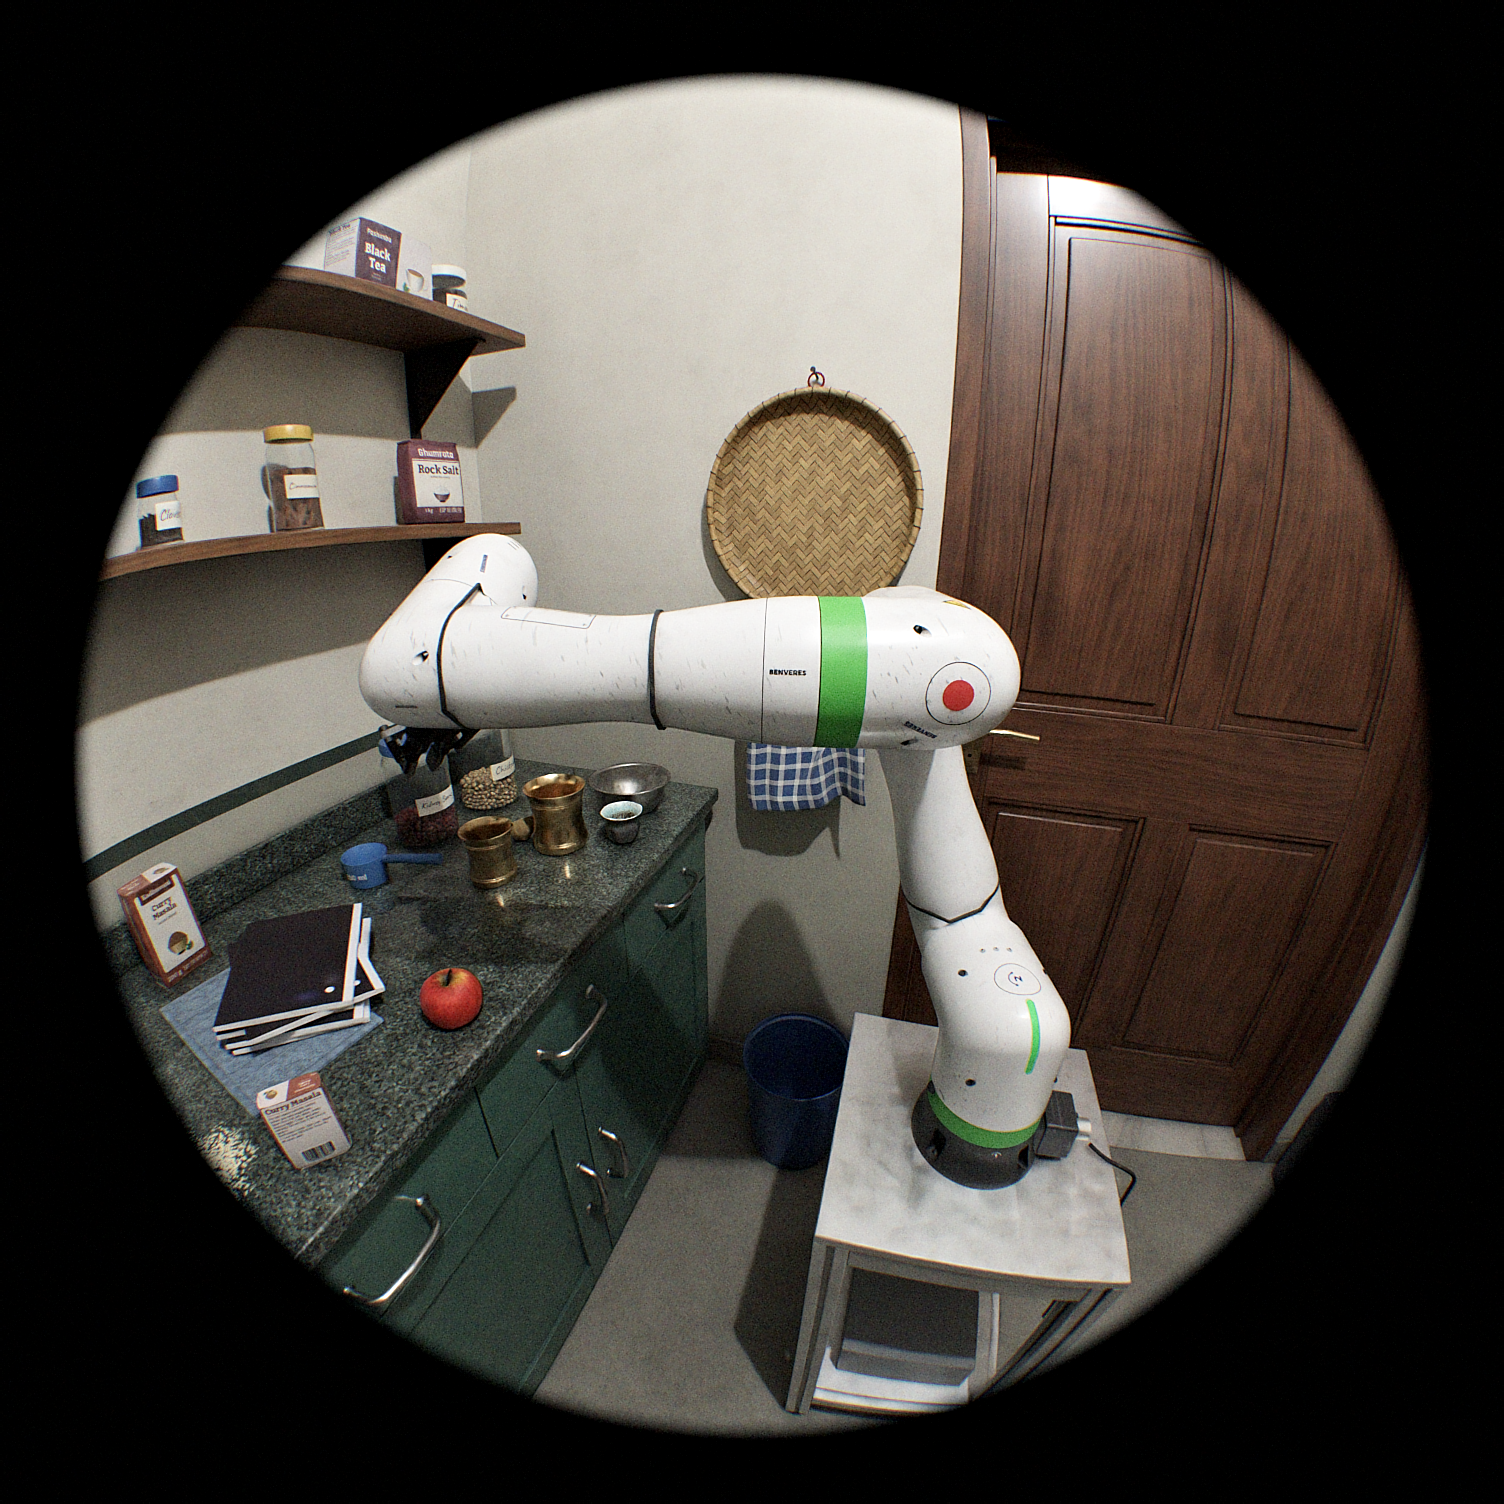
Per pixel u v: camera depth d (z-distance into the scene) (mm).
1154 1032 1315
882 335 920
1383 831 987
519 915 846
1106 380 926
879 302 903
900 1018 1382
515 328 1094
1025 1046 551
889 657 425
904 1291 867
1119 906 1238
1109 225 827
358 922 751
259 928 714
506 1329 735
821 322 940
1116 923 1252
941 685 426
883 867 1262
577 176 952
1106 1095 1413
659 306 1004
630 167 923
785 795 1166
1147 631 1046
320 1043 599
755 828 1327
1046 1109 646
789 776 1161
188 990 648
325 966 659
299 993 611
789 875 1343
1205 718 1059
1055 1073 580
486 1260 692
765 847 1336
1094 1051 1379
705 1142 1385
